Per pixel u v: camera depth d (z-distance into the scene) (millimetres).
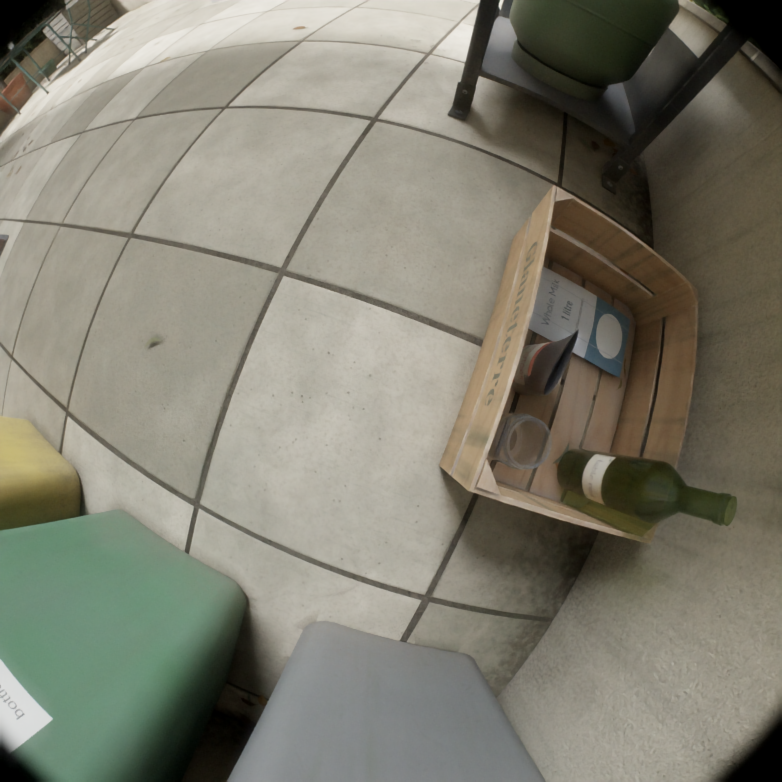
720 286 280
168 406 455
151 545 396
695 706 88
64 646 124
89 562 262
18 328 464
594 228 341
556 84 361
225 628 330
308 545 445
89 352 459
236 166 482
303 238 471
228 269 468
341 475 451
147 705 133
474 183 480
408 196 477
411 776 150
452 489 451
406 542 446
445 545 446
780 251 141
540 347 397
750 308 216
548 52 286
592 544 445
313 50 512
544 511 291
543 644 415
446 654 416
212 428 454
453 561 444
